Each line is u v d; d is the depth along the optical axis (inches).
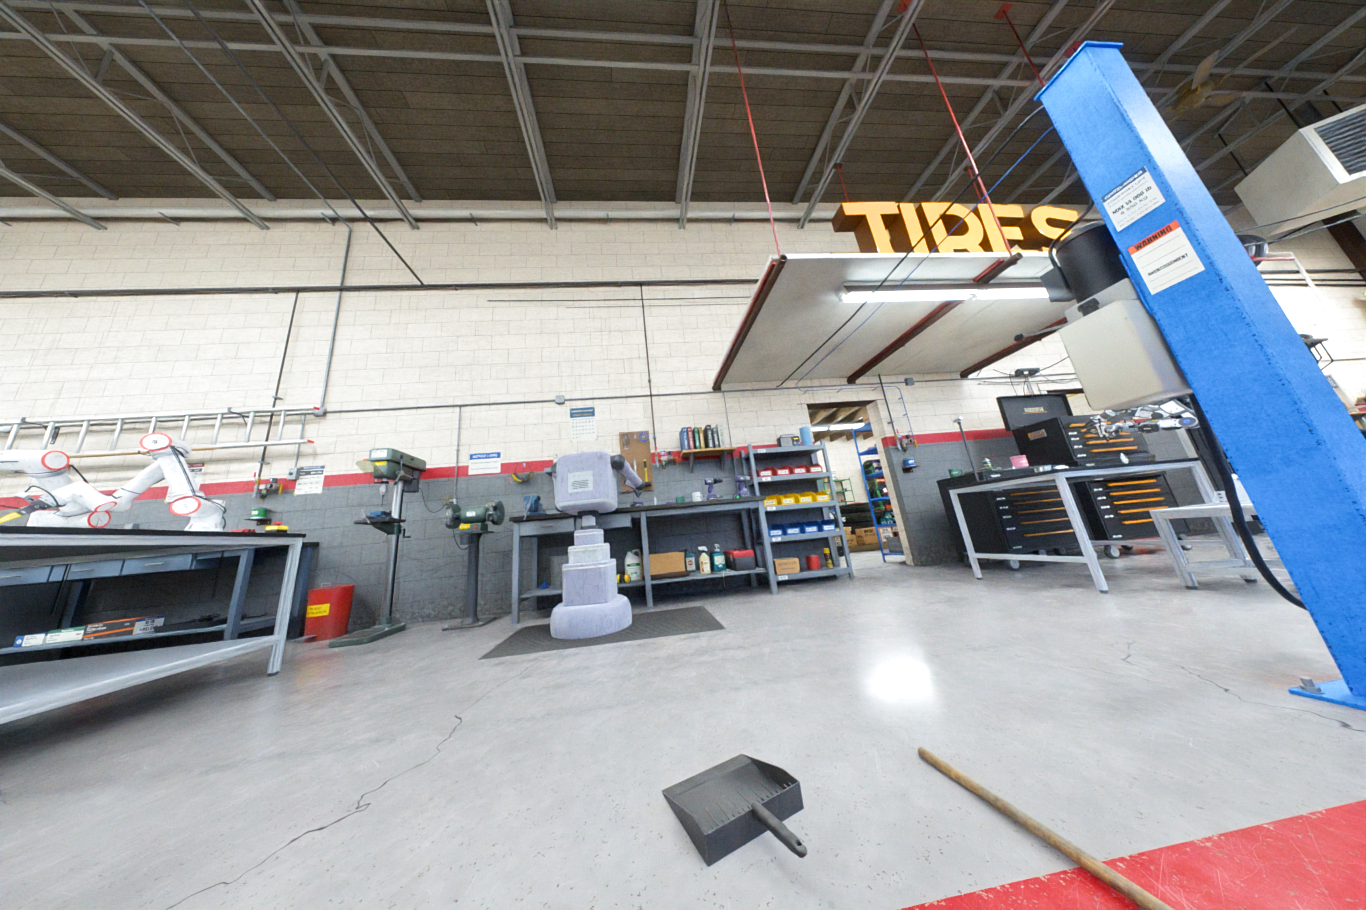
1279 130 180.47
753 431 156.39
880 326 125.75
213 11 108.71
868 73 127.80
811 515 148.45
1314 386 36.11
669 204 186.92
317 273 158.89
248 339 148.10
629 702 47.49
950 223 144.60
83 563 101.70
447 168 161.38
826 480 404.53
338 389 145.69
